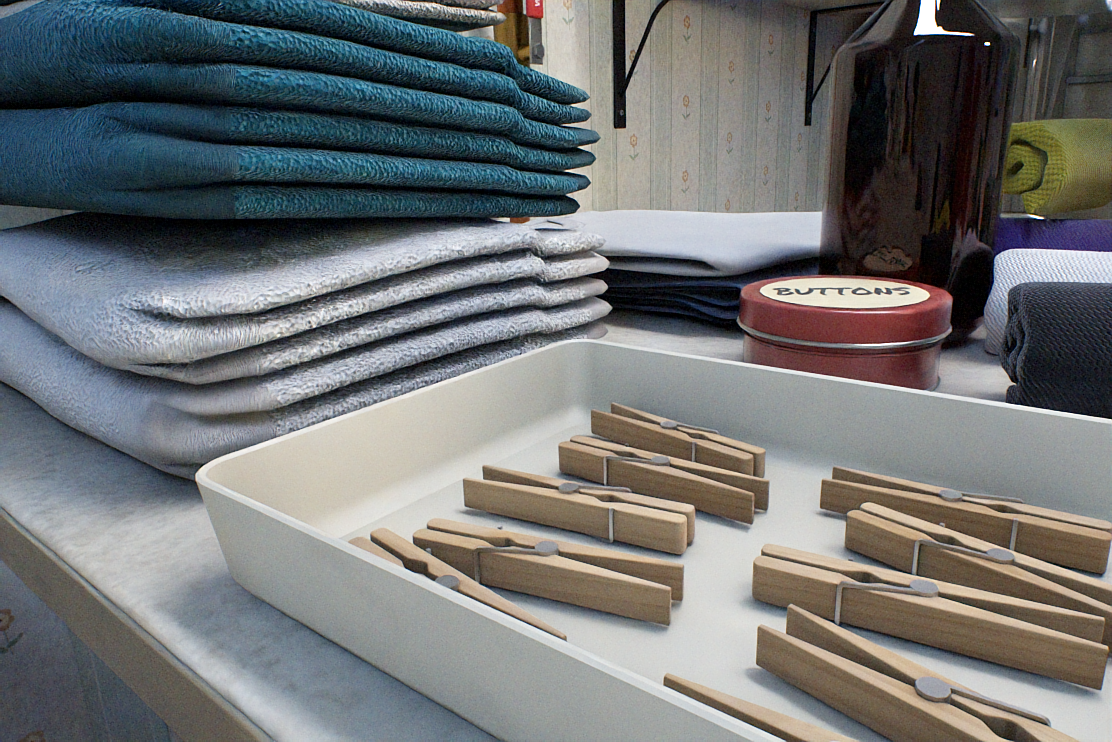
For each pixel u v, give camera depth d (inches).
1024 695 6.23
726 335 18.37
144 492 10.83
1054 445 8.84
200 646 7.40
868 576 7.28
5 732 22.34
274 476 8.74
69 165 10.05
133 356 10.03
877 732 5.90
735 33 46.83
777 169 53.82
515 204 14.37
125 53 9.55
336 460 9.36
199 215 10.47
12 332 13.77
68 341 11.09
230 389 10.63
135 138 9.62
